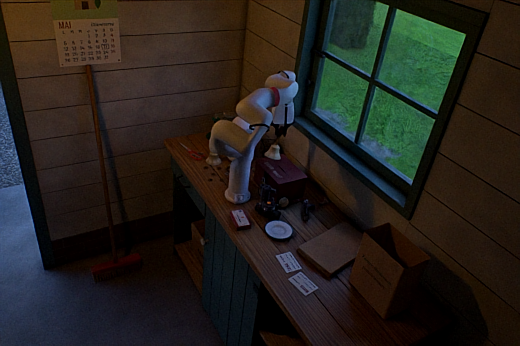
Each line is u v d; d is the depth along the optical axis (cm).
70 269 277.4
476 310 154.8
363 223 199.0
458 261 157.5
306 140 225.0
